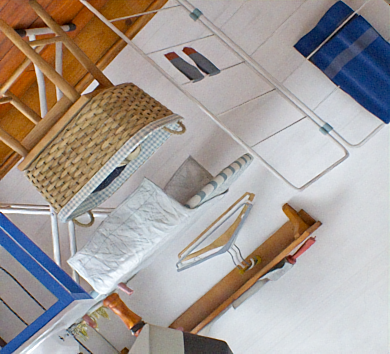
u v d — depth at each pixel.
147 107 3.233
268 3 3.811
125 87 3.275
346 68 3.653
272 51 3.845
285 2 3.789
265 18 3.827
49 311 3.184
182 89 3.327
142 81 4.046
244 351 4.149
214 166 4.021
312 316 4.018
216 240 4.013
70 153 3.230
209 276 4.129
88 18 4.007
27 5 3.459
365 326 3.954
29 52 3.190
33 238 4.365
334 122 3.824
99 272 3.614
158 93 4.034
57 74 3.192
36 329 3.179
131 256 3.570
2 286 4.469
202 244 4.109
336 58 3.659
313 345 4.043
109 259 3.597
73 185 3.252
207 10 3.895
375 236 3.865
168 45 3.977
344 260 3.926
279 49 3.835
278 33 3.823
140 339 0.095
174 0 3.833
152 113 3.220
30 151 3.264
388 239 3.851
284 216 3.969
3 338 4.526
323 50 3.671
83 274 3.642
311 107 3.841
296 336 4.059
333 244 3.927
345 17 3.648
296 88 3.845
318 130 3.851
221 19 3.884
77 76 4.110
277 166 3.935
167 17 3.954
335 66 3.677
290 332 4.064
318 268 3.968
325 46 3.665
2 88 3.402
